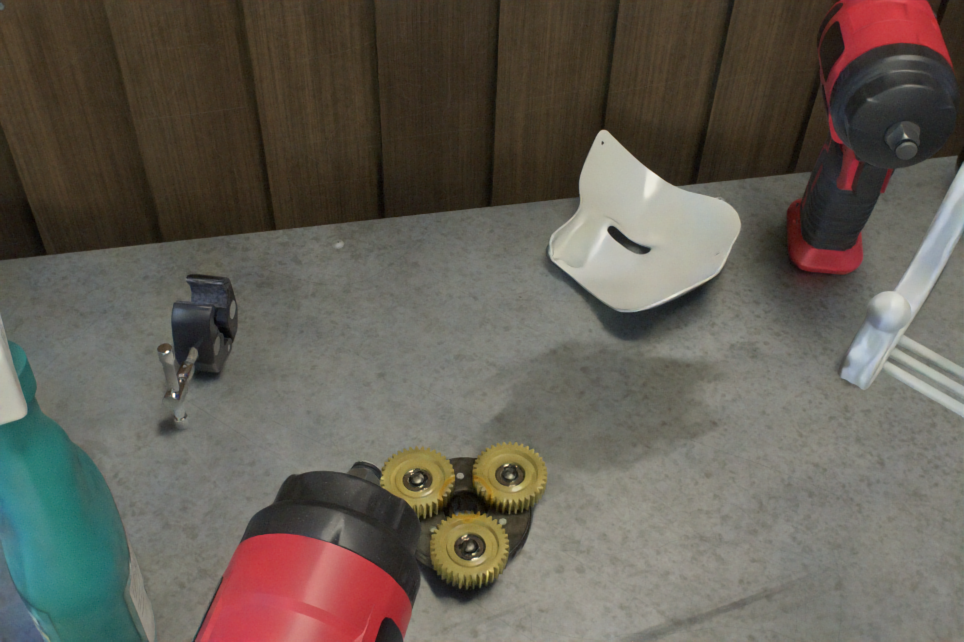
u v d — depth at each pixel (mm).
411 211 1018
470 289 846
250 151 943
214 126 915
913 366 475
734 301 843
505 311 831
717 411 768
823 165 809
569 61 937
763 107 1013
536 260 870
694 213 881
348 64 900
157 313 822
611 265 858
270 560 435
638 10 909
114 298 832
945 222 478
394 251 874
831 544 695
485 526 669
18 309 822
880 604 667
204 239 879
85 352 794
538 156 1002
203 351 753
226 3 841
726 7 933
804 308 839
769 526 704
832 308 840
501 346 806
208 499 709
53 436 523
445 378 784
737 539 696
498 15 890
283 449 738
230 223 991
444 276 855
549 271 862
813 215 833
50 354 792
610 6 910
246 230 1002
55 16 821
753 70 977
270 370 785
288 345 802
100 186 937
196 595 662
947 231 479
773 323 828
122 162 927
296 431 748
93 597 546
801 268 864
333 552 437
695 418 763
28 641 639
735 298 845
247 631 416
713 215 869
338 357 795
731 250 883
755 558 687
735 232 838
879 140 702
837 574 681
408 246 878
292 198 980
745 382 787
